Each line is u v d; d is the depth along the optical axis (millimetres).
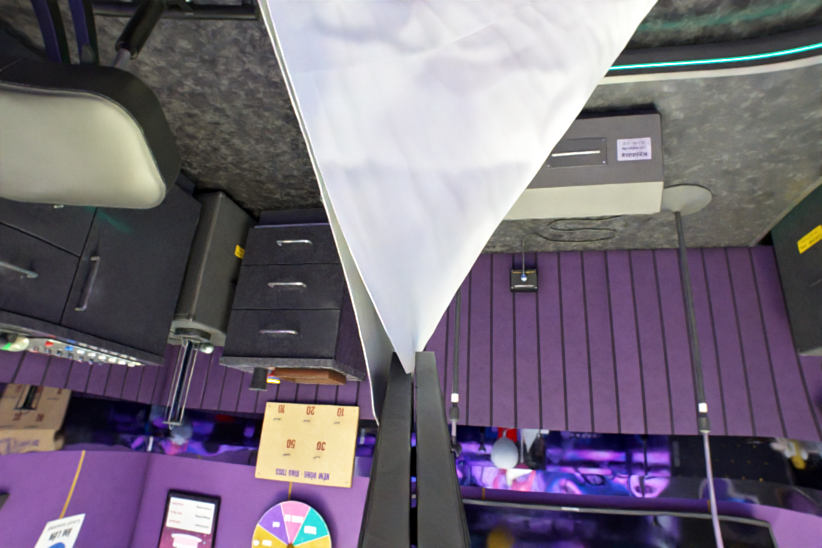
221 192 2196
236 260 2293
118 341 1666
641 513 1801
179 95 1609
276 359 2000
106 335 1615
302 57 86
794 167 1547
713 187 1707
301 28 87
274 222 2368
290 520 2126
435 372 97
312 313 2052
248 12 1156
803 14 1167
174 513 2293
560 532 1842
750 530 1702
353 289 102
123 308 1694
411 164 111
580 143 1356
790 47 1187
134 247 1753
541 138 139
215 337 2281
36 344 1596
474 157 124
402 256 104
